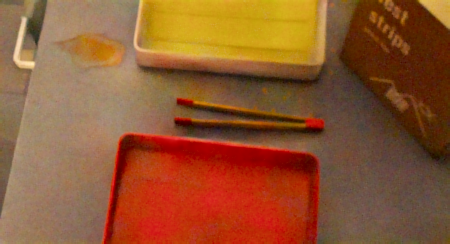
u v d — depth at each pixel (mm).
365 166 915
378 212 888
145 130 995
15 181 1001
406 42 820
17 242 963
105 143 998
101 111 1020
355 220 890
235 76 1002
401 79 871
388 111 939
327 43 996
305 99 968
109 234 923
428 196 885
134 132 997
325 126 947
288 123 959
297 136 949
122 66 1044
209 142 919
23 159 1012
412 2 770
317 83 974
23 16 1177
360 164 917
